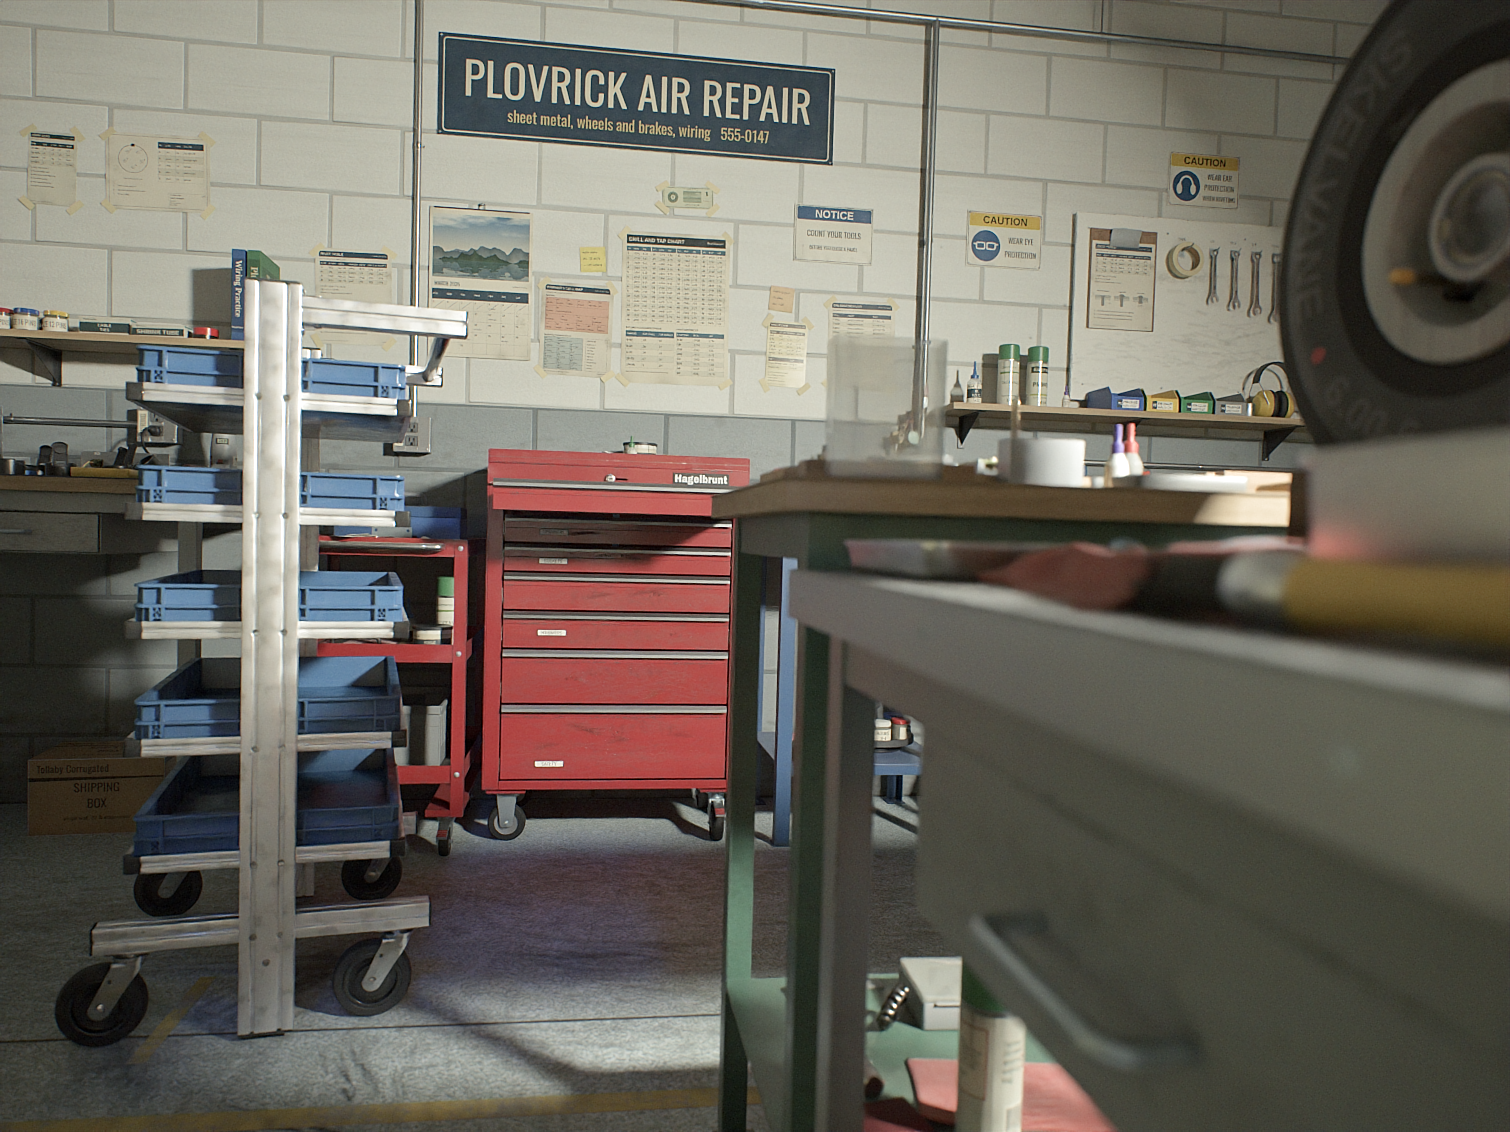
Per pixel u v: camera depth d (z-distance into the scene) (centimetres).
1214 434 357.2
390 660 227.8
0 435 296.1
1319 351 82.9
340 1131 146.0
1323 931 29.0
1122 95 347.6
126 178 305.1
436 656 263.3
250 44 308.7
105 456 285.7
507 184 320.6
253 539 166.8
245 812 168.2
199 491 169.4
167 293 308.1
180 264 308.3
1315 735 24.5
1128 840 39.4
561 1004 187.2
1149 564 41.6
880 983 146.1
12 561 305.1
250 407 165.8
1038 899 48.8
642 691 283.6
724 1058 143.2
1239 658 27.5
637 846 283.1
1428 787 21.2
